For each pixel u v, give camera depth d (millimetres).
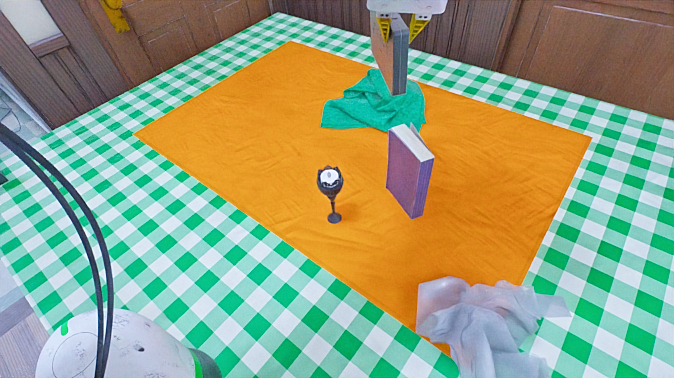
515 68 1233
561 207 742
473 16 1140
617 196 750
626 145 848
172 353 408
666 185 759
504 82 1065
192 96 1150
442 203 773
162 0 1255
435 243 707
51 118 1137
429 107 1009
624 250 665
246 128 1011
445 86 1075
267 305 648
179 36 1364
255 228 769
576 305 604
